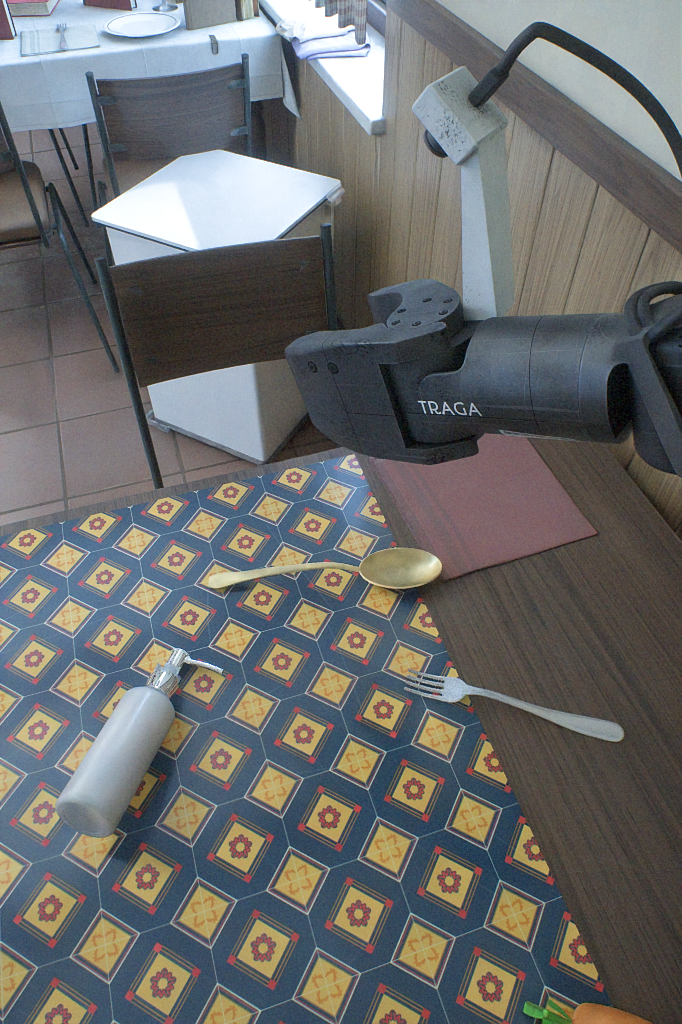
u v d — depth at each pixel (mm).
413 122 1300
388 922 540
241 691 662
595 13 780
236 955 526
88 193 2842
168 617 713
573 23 819
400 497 815
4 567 751
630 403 358
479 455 859
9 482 1845
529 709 642
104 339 2049
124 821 587
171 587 736
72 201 2800
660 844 578
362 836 580
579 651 691
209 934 535
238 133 1663
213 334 1121
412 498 815
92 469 1873
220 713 648
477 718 645
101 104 1506
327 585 738
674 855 573
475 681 671
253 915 543
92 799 528
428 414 409
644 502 813
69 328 2268
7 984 513
